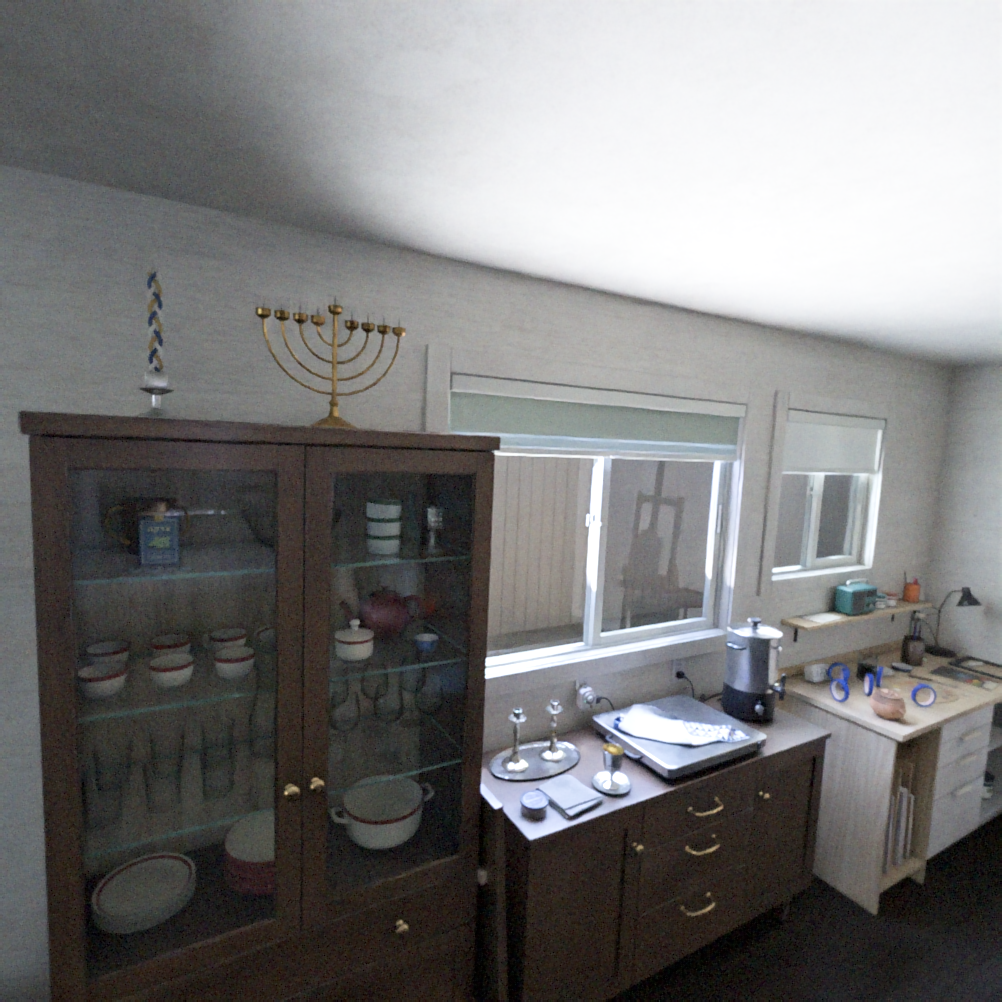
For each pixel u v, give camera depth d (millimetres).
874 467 3110
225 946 1272
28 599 1367
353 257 1647
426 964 1546
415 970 1531
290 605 1261
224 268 1492
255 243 1520
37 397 1334
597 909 1774
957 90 876
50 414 1017
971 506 3306
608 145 1077
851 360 2880
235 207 1447
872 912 2448
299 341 1600
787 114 955
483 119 1008
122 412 1417
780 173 1156
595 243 1594
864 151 1060
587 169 1173
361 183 1281
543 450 2044
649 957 1906
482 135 1060
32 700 1392
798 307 2184
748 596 2684
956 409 3361
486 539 1485
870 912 2454
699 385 2356
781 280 1858
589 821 1689
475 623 1496
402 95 948
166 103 1000
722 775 1972
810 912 2440
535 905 1638
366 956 1446
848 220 1369
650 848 1859
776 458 2650
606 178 1208
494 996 1616
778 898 2247
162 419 1101
